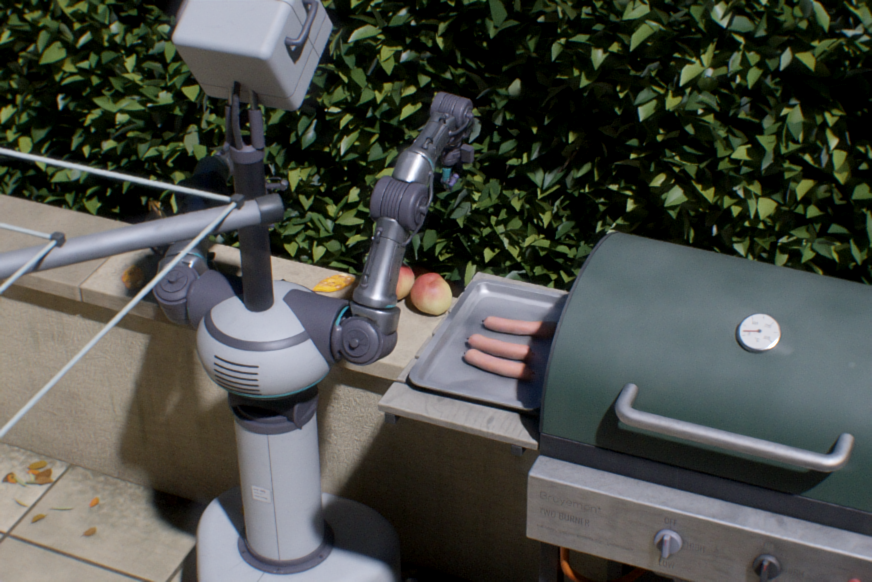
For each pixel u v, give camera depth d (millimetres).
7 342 3767
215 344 2935
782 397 2408
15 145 4020
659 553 2522
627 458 2519
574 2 3205
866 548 2392
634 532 2519
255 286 2909
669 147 3328
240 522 3340
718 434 2383
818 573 2423
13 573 3593
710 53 3168
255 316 2934
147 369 3628
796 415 2399
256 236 2855
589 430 2522
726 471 2460
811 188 3319
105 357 3661
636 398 2476
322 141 3715
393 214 2898
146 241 1371
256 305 2931
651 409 2471
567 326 2524
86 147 3953
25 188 4118
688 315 2496
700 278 2554
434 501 3496
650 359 2475
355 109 3621
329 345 2936
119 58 3771
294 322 2937
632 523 2512
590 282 2561
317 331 2931
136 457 3794
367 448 3491
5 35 3778
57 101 3975
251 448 3081
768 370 2426
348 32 3658
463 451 3390
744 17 3096
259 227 2849
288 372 2919
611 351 2494
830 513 2424
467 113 3031
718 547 2471
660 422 2410
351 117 3557
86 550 3656
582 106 3363
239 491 3421
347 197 3763
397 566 3306
